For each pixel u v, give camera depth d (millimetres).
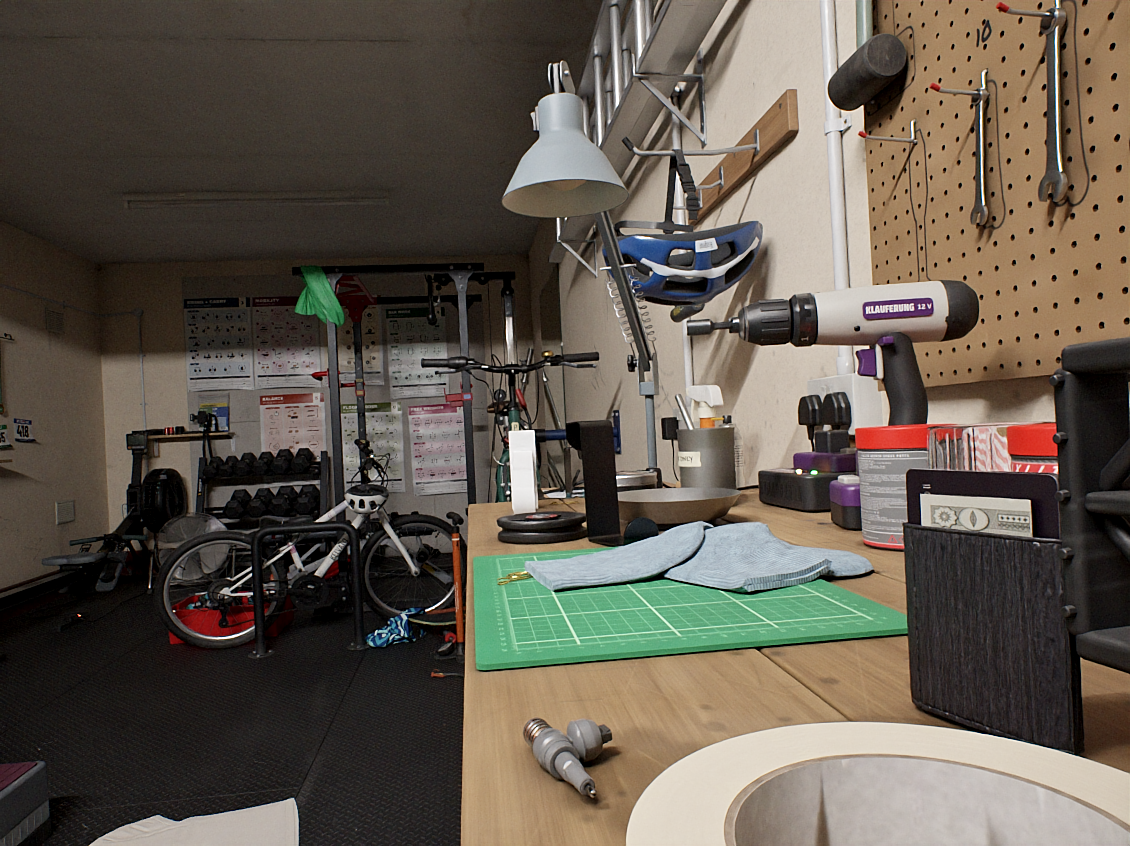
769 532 541
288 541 3781
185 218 5017
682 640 366
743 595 453
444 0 2638
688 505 737
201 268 6214
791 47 1293
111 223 5046
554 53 3051
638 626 396
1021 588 238
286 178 4348
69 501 5509
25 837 1905
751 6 1456
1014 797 173
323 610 4370
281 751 2485
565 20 2807
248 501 5943
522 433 1030
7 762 2507
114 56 2903
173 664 3539
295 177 4339
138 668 3503
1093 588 219
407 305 6394
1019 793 172
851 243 1127
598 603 451
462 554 4101
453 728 2606
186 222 5108
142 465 6145
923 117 896
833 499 744
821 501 841
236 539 3689
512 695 313
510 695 313
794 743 197
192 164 4059
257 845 1900
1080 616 220
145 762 2452
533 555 633
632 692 309
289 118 3541
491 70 3168
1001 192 773
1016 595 239
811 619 392
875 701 287
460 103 3471
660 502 736
